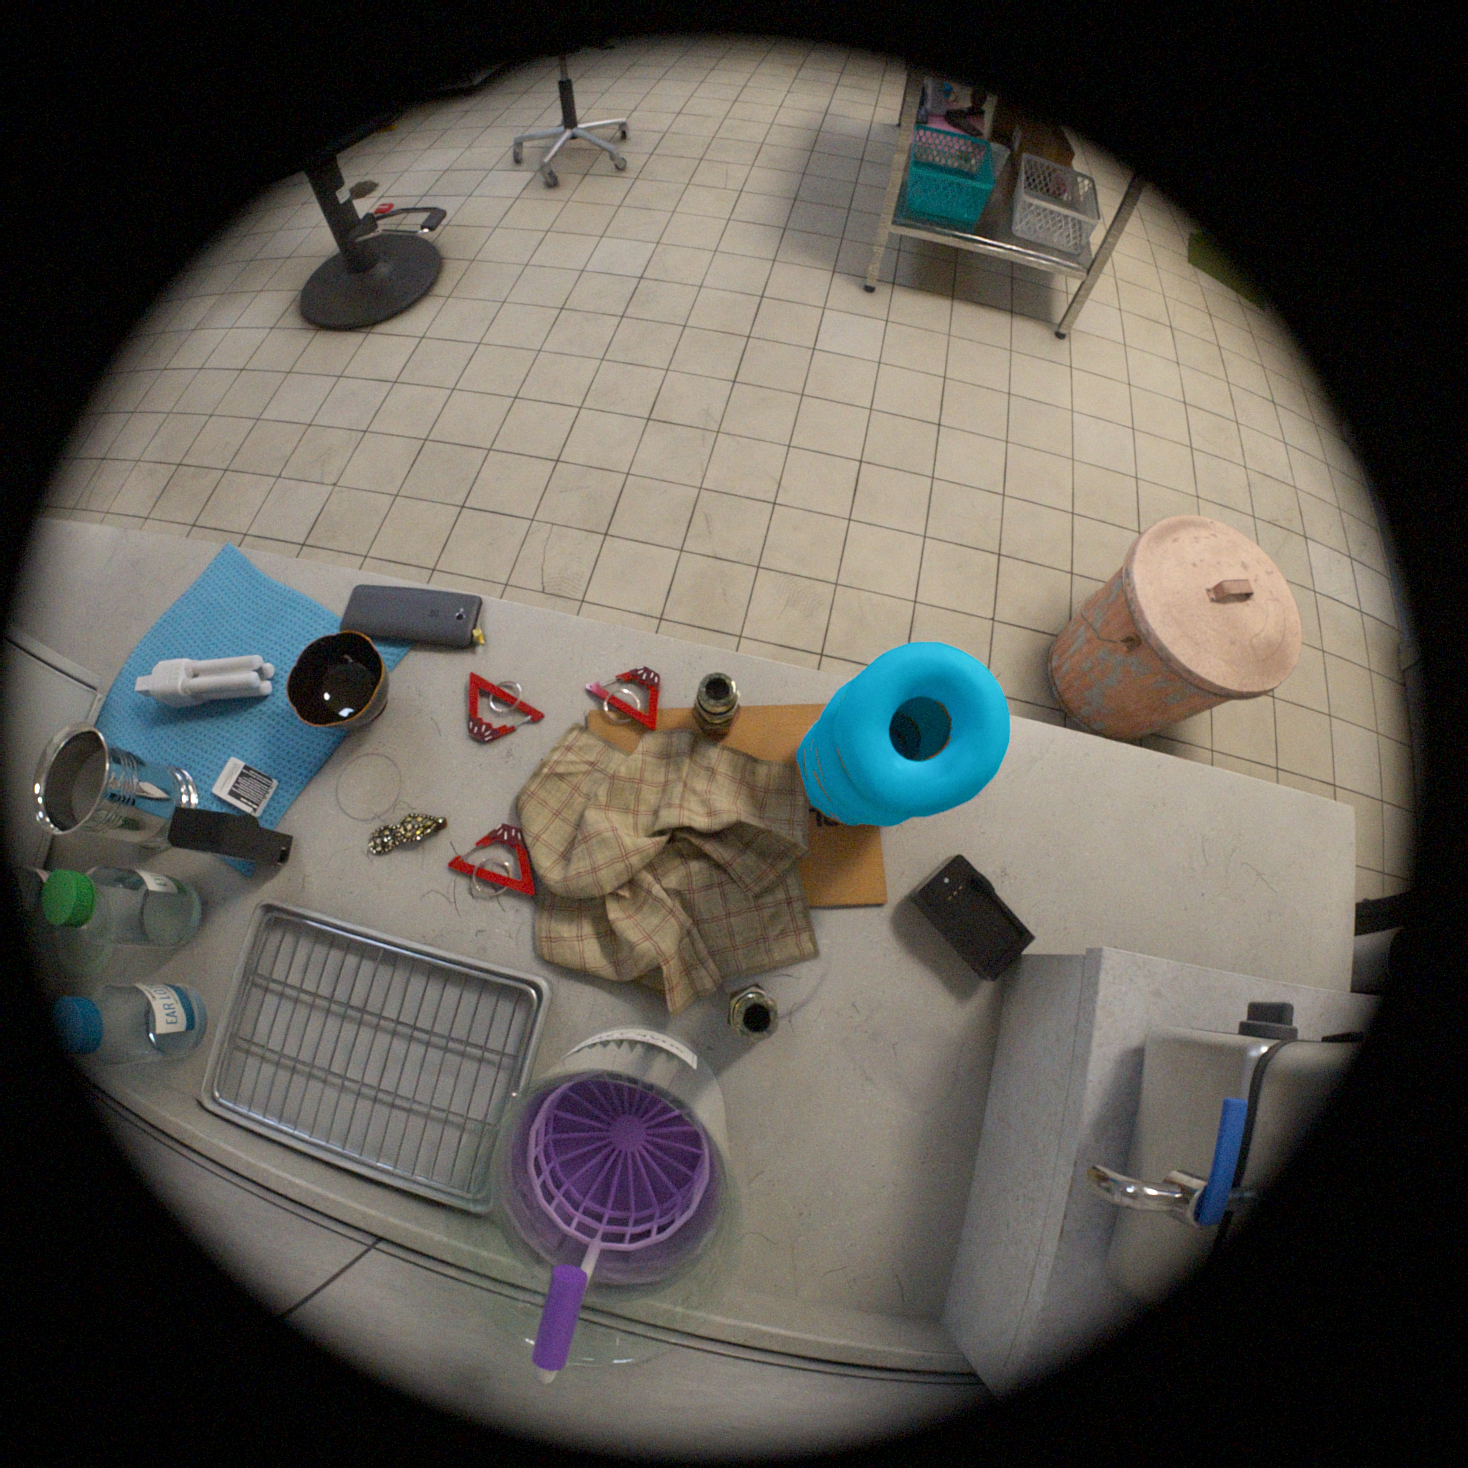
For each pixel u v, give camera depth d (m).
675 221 2.021
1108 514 1.658
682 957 0.458
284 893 0.482
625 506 1.640
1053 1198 0.326
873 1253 0.410
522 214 2.042
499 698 0.534
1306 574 1.621
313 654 0.491
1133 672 1.209
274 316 1.900
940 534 1.624
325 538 1.611
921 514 1.643
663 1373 0.311
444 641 0.539
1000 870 0.494
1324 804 0.511
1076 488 1.682
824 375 1.791
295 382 1.793
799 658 1.513
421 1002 0.443
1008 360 1.831
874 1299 0.400
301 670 0.486
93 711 0.509
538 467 1.679
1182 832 0.503
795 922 0.477
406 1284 0.331
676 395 1.760
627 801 0.489
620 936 0.447
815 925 0.480
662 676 0.541
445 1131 0.429
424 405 1.751
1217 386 1.842
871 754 0.340
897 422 1.739
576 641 0.550
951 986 0.467
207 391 1.797
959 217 1.692
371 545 1.603
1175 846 0.500
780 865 0.484
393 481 1.667
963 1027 0.458
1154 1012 0.344
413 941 0.464
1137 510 1.665
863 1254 0.410
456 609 0.546
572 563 1.587
